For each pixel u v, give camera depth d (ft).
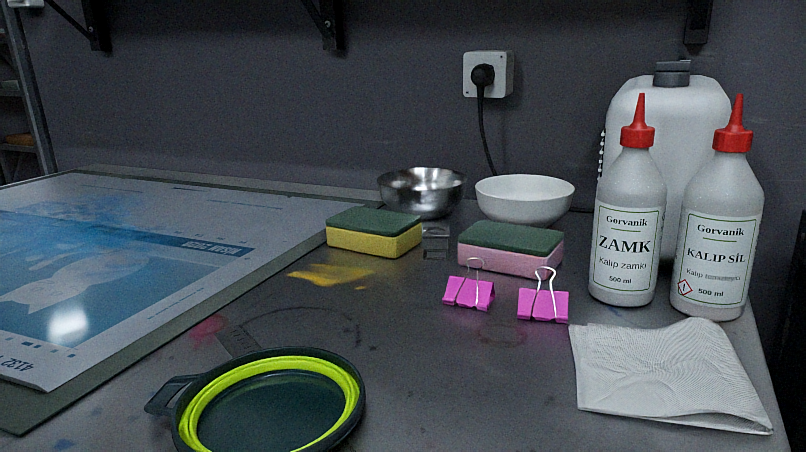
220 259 2.554
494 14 3.093
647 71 2.881
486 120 3.291
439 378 1.669
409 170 3.320
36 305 2.173
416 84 3.396
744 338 1.841
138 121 4.405
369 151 3.667
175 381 1.589
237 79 3.910
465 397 1.581
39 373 1.737
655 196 1.910
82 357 1.814
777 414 1.491
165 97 4.221
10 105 12.403
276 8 3.620
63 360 1.801
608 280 2.035
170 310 2.099
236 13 3.751
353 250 2.630
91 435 1.483
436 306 2.097
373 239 2.551
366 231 2.557
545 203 2.663
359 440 1.429
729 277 1.873
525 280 2.290
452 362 1.746
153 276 2.397
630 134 1.914
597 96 3.011
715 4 2.685
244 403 1.566
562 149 3.168
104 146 4.641
